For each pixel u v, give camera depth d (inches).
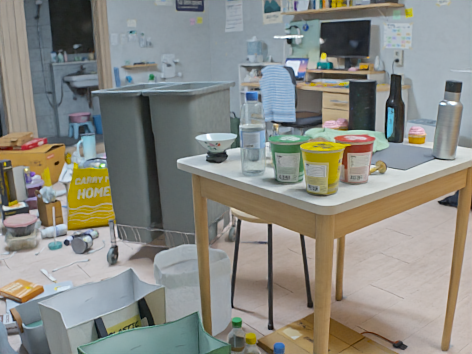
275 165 46.06
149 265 96.62
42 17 242.22
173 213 90.68
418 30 142.57
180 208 89.74
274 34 194.25
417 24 142.37
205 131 87.85
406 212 120.01
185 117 83.92
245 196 50.80
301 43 182.55
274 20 192.45
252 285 86.76
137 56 210.07
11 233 105.33
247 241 106.74
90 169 114.11
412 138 61.90
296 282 87.06
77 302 62.95
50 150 159.63
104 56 200.78
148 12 208.68
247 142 48.39
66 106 254.54
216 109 91.34
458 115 51.18
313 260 95.71
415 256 94.77
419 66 145.05
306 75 172.69
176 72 223.19
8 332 73.02
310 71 170.41
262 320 75.25
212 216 94.73
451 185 54.76
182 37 221.23
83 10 253.99
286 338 68.12
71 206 115.34
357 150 43.75
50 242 110.18
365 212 45.34
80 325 54.75
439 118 52.31
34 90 247.91
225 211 101.14
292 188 44.65
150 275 92.24
